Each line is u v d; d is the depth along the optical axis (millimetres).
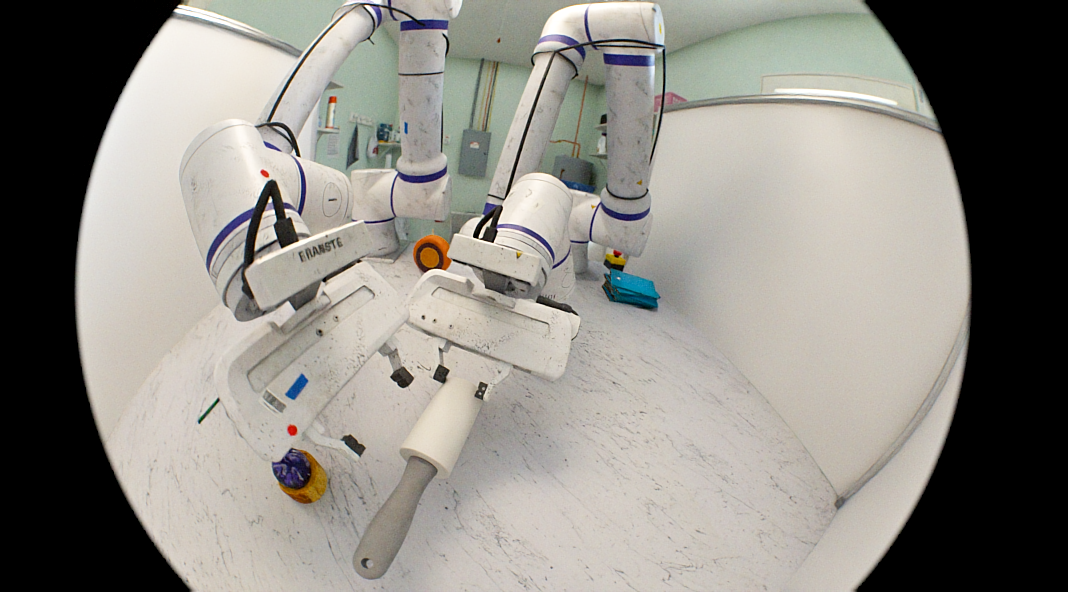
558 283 433
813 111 248
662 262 908
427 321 277
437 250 706
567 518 228
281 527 119
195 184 76
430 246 703
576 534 209
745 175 517
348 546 141
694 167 719
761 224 484
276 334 124
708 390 456
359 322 196
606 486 270
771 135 399
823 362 290
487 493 248
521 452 309
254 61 250
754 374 477
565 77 412
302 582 76
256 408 93
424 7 305
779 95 322
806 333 347
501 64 2642
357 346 184
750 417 378
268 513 123
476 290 289
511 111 2997
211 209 88
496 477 270
